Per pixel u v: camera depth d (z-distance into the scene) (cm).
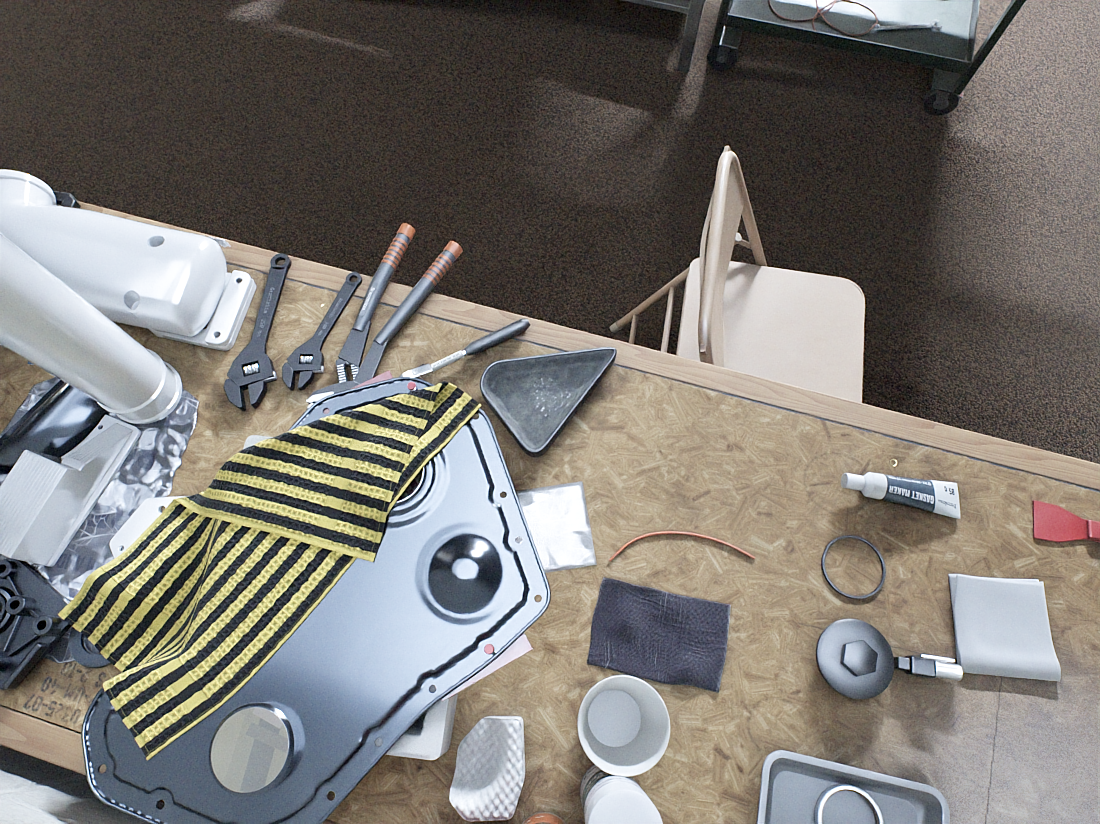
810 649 83.9
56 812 74.6
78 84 234.6
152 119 229.0
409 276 206.8
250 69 236.0
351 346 97.4
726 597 86.2
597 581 87.1
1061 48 234.4
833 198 214.5
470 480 83.1
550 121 226.6
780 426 93.9
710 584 86.8
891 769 79.3
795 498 90.5
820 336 149.4
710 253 115.7
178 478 92.5
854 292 153.0
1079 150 219.6
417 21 242.8
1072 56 233.1
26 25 244.4
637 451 93.0
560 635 84.9
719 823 77.7
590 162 220.6
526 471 92.2
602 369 94.8
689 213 213.3
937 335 197.7
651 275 205.8
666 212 213.6
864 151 220.6
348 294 101.2
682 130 224.5
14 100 232.5
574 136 224.3
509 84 232.3
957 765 79.4
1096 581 86.3
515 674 83.4
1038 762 79.4
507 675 83.4
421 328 99.9
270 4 246.5
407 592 78.7
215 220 214.7
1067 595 85.8
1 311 67.7
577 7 244.1
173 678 75.7
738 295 153.2
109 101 231.9
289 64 236.6
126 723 74.3
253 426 94.9
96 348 79.4
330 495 82.2
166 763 73.1
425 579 79.0
